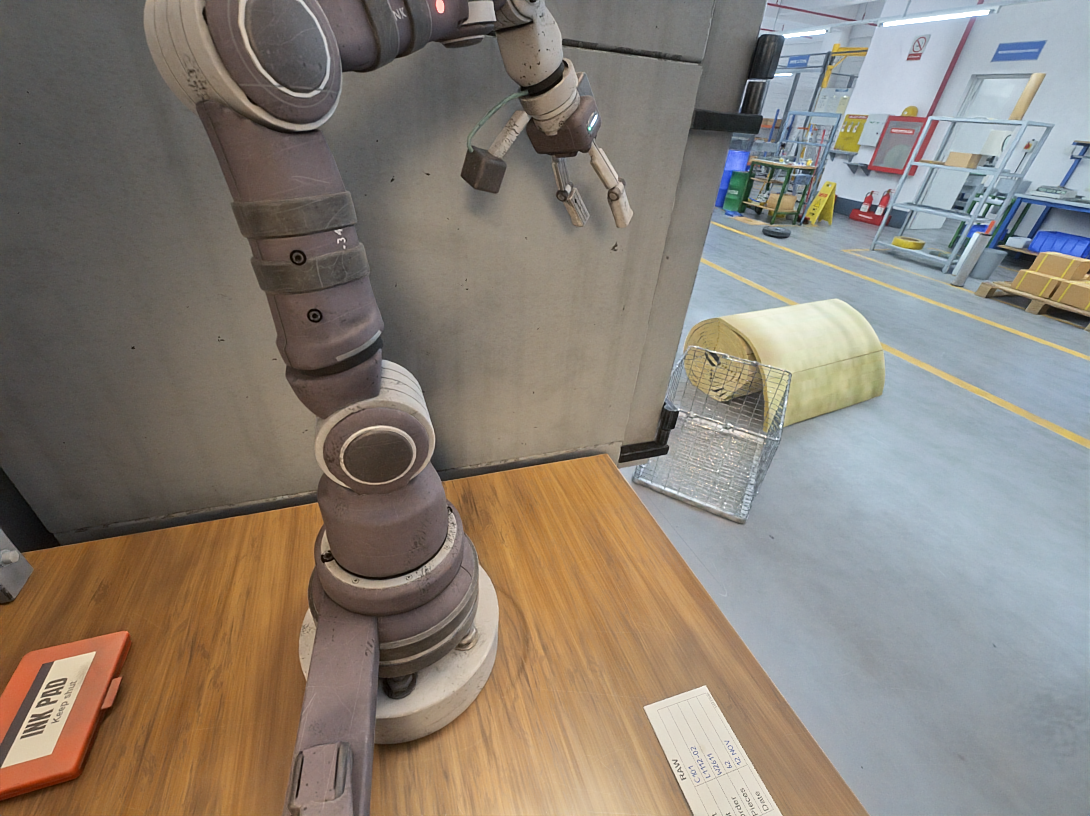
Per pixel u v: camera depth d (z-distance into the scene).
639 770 0.370
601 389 0.706
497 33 0.326
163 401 0.506
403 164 0.461
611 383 0.706
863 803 1.050
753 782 0.368
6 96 0.351
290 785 0.231
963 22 6.677
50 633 0.425
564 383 0.676
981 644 1.407
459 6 0.260
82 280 0.426
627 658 0.446
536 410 0.686
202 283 0.459
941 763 1.129
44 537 0.605
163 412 0.512
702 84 0.543
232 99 0.183
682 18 0.473
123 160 0.392
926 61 7.157
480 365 0.613
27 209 0.388
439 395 0.617
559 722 0.395
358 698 0.283
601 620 0.477
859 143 8.106
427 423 0.284
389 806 0.340
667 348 0.745
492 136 0.473
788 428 2.341
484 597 0.436
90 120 0.373
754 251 5.586
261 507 0.619
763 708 0.417
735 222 7.139
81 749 0.342
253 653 0.423
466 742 0.377
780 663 1.310
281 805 0.336
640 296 0.638
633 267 0.610
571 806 0.348
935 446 2.305
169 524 0.588
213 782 0.344
